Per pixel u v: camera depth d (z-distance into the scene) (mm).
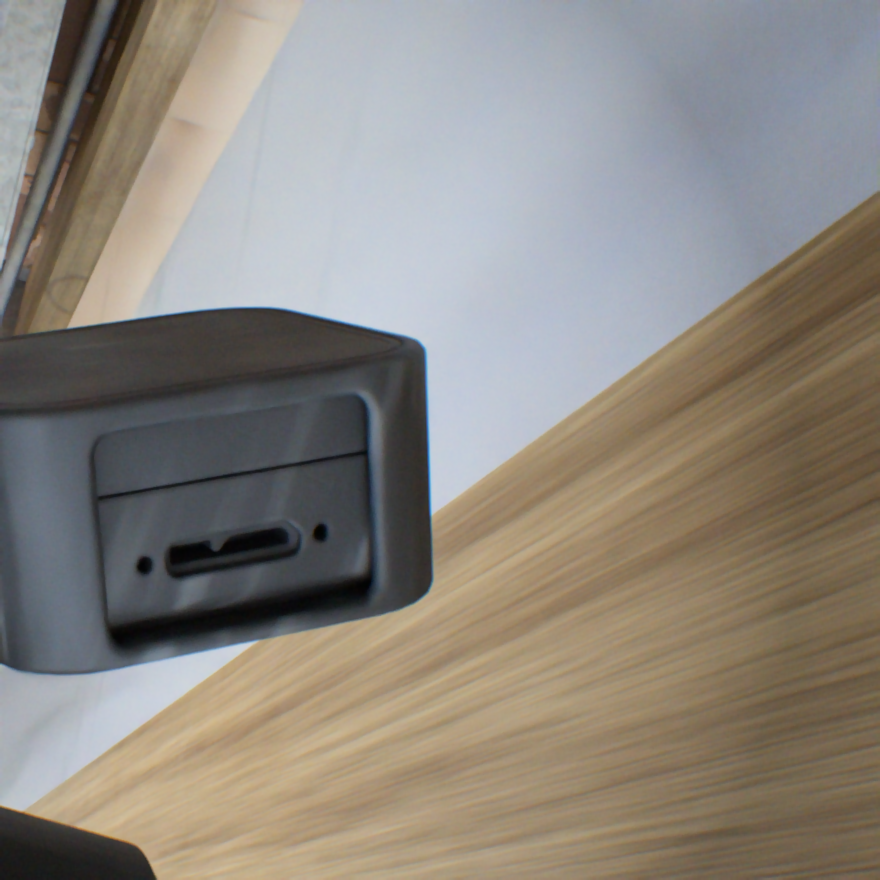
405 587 136
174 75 1003
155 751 411
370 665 261
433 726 227
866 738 132
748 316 168
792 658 145
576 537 196
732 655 155
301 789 281
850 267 152
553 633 196
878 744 130
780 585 150
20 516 125
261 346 143
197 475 129
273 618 133
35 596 127
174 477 129
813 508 148
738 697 152
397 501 133
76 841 140
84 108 1839
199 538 132
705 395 173
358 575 137
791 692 144
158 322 166
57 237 1290
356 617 135
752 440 161
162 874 369
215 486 130
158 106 1038
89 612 127
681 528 171
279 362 133
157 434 127
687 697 161
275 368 130
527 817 190
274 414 130
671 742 162
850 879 129
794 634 146
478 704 213
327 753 272
